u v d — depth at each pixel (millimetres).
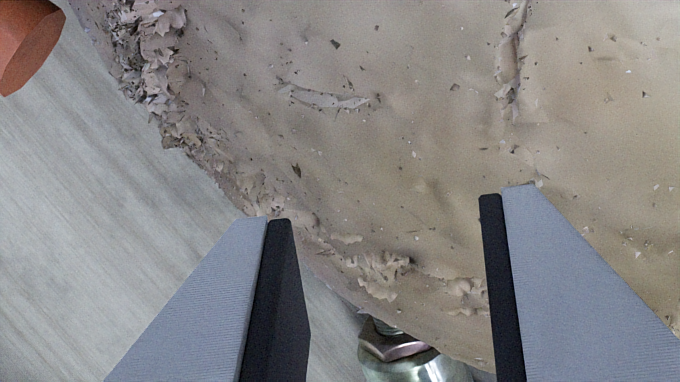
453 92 243
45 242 469
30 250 475
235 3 260
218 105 281
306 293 425
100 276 464
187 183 426
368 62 248
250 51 264
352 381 434
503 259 119
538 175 248
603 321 106
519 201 127
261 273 123
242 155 289
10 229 474
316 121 265
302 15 251
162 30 278
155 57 284
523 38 231
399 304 298
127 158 433
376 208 271
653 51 226
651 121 235
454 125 248
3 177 463
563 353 103
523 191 129
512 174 250
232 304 117
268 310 117
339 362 433
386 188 265
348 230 283
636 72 230
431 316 294
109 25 292
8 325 499
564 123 240
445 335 301
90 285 469
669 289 258
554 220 122
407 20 240
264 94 269
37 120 443
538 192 128
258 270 124
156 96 290
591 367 101
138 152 430
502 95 240
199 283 121
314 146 269
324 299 423
